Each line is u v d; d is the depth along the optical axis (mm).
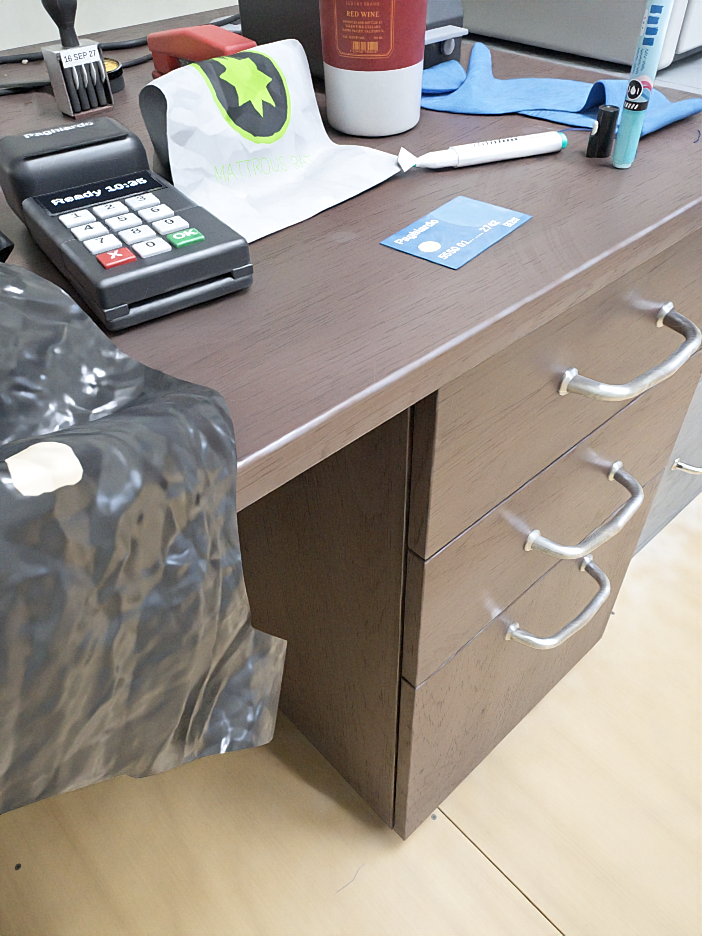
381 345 350
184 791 927
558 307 407
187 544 254
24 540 194
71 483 206
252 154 478
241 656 311
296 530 640
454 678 675
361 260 414
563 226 441
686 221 467
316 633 728
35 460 201
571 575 772
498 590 636
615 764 942
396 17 505
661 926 810
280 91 499
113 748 237
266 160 489
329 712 820
